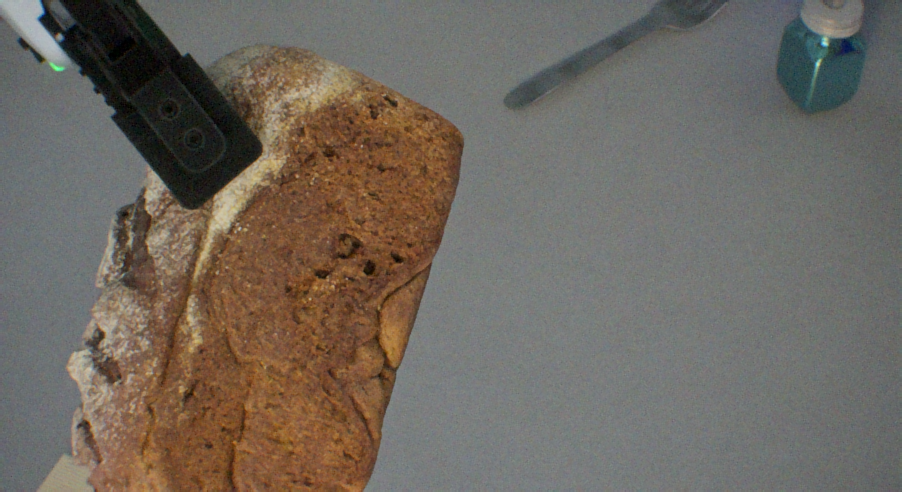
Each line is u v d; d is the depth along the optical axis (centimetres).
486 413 110.4
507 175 124.3
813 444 110.4
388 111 68.5
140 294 66.5
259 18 133.7
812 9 125.8
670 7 137.5
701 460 109.0
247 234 67.4
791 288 119.0
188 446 66.8
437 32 133.9
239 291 67.3
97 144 123.7
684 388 112.7
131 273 67.3
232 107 66.2
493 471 107.5
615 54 133.7
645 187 124.5
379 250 68.2
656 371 113.5
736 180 125.6
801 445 110.3
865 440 110.8
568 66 131.5
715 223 122.6
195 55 130.5
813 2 126.3
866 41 136.9
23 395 108.8
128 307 66.5
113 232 69.3
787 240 122.0
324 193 67.8
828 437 110.8
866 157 128.1
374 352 68.4
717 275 119.4
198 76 66.0
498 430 109.6
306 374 67.7
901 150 128.9
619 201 123.4
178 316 66.8
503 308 116.2
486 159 125.2
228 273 67.3
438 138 68.9
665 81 132.0
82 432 68.9
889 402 113.0
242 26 133.0
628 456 108.9
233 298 67.3
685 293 118.1
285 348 67.5
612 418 110.8
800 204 124.4
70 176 121.5
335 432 67.9
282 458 67.5
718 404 112.0
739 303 117.8
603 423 110.5
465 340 114.2
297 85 67.7
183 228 66.6
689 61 133.7
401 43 132.8
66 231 118.1
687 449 109.5
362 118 68.1
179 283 66.6
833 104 129.6
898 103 132.3
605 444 109.4
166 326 66.5
